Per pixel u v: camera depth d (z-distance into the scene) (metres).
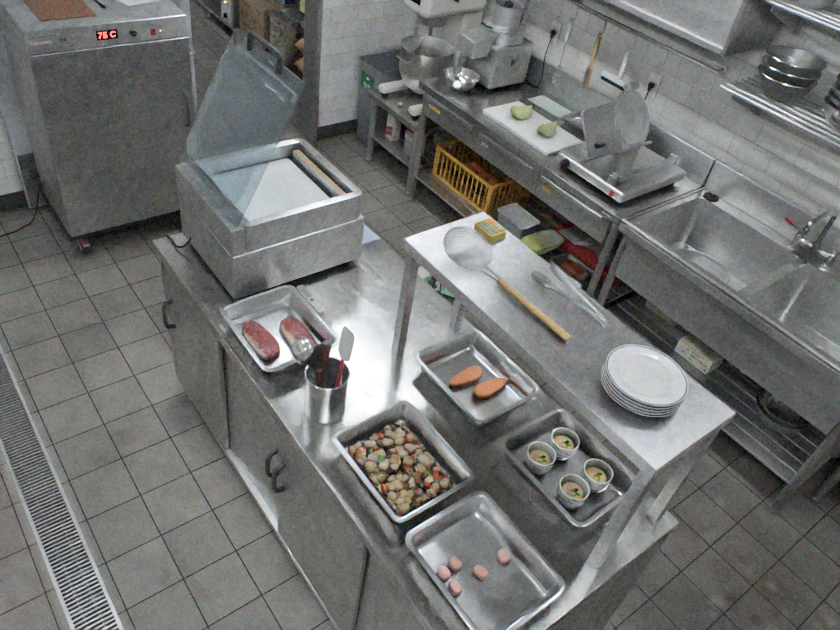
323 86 4.646
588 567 1.765
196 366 2.658
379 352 2.233
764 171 3.196
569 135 3.630
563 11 3.801
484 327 3.663
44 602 2.344
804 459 3.003
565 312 1.796
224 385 2.478
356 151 4.845
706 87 3.289
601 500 1.921
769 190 3.192
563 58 3.903
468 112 3.719
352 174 4.614
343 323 2.310
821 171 2.997
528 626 1.631
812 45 2.867
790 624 2.641
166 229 3.922
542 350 1.678
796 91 2.766
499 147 3.587
